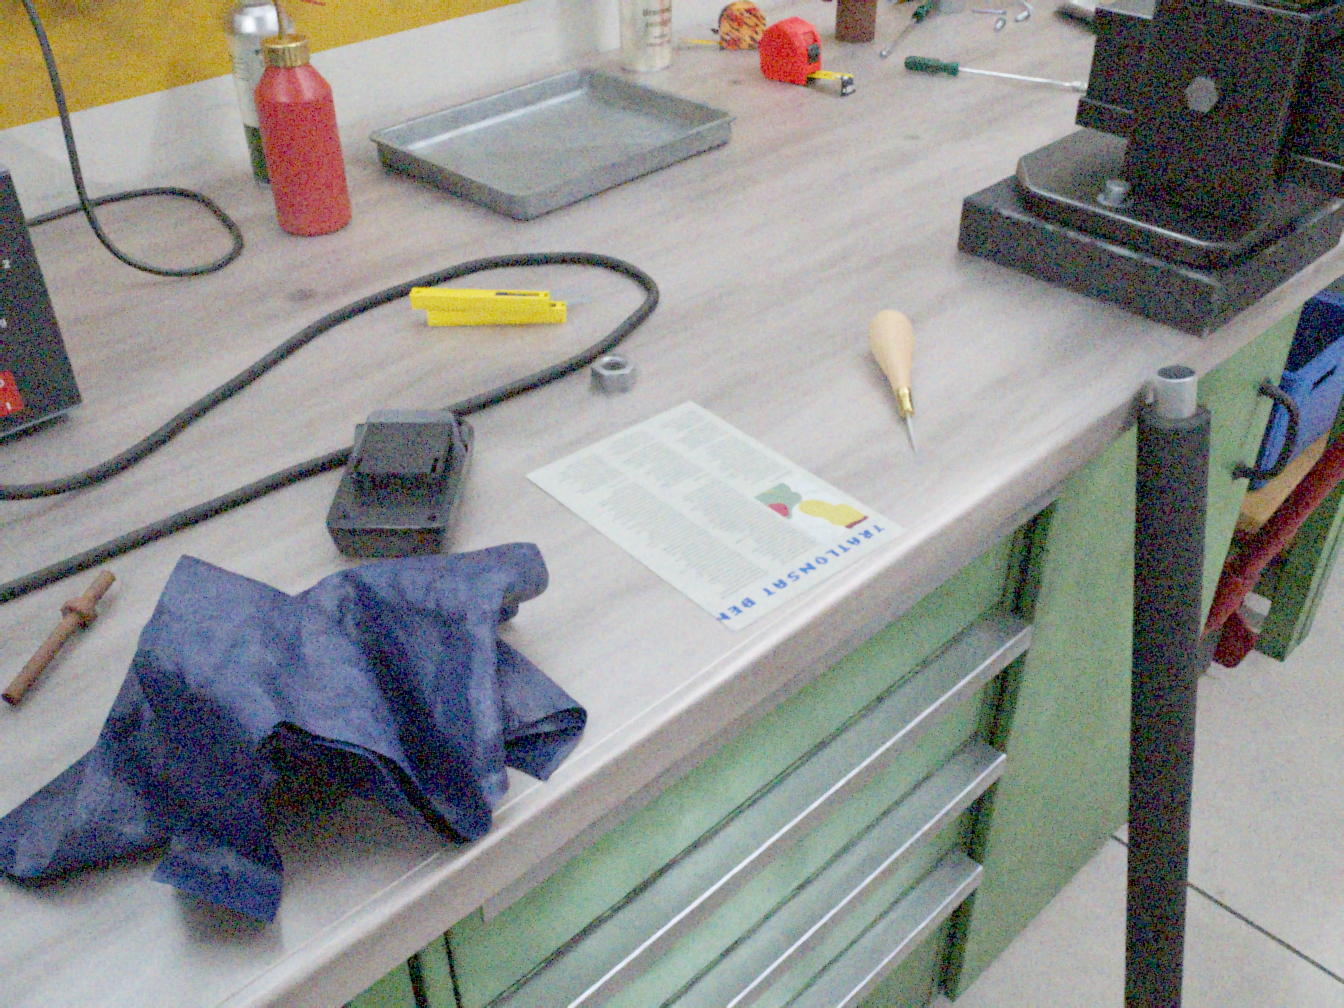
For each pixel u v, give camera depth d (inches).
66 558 31.74
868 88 60.17
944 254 45.53
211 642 23.45
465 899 24.73
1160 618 40.37
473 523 32.81
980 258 45.25
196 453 35.50
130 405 37.57
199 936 22.90
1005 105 58.15
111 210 49.13
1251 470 52.21
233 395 38.00
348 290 43.52
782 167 52.27
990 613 42.38
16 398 34.88
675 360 39.53
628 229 47.43
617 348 40.16
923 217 48.15
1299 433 82.52
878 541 32.06
